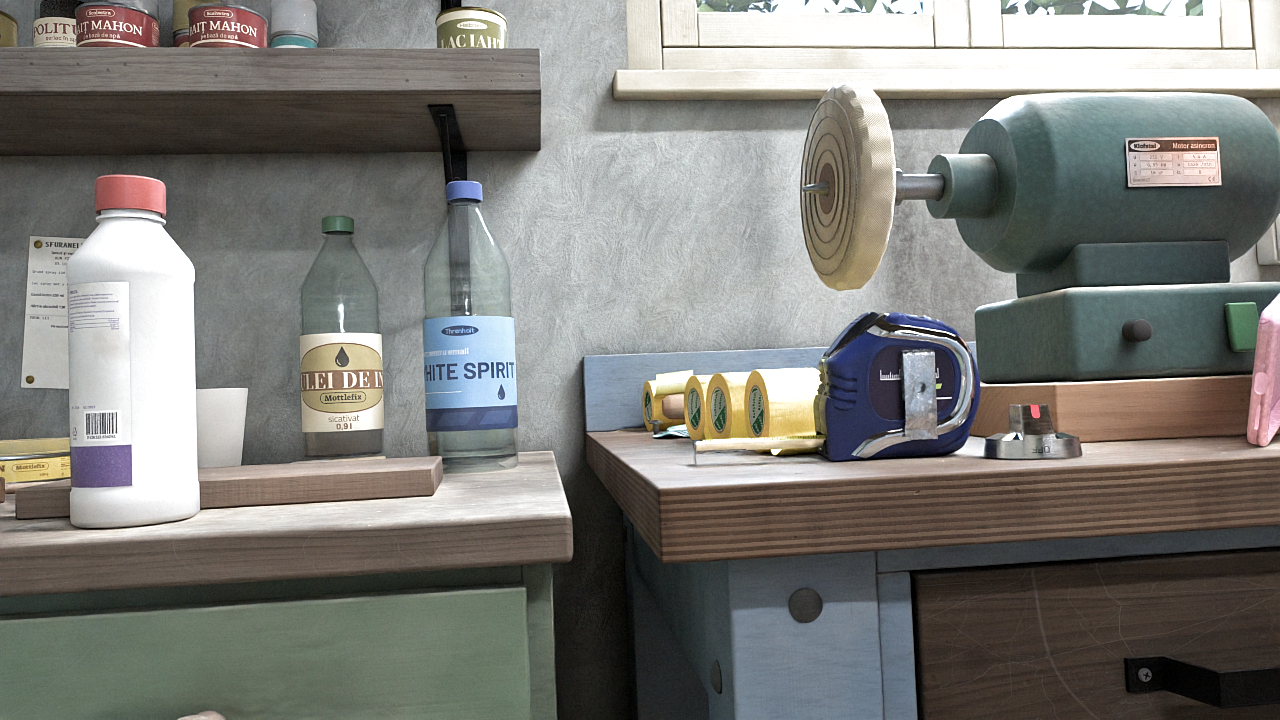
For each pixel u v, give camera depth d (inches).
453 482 28.28
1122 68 47.53
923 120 45.33
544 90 43.25
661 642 39.14
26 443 33.71
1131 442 23.12
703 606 22.56
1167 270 25.79
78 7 34.14
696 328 43.58
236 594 20.53
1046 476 17.77
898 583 19.12
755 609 18.60
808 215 28.61
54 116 35.20
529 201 42.94
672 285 43.54
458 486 26.94
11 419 39.95
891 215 24.10
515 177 42.91
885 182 23.78
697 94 43.28
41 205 40.47
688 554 16.91
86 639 19.37
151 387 20.74
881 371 20.82
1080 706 19.38
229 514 22.23
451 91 34.19
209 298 41.11
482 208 42.68
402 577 20.96
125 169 40.94
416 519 19.88
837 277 26.18
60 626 19.32
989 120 26.60
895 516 17.39
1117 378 24.59
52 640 19.29
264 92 33.46
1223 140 25.25
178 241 41.07
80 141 38.57
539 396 42.60
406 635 20.12
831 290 44.42
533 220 42.92
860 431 20.81
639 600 39.11
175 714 19.50
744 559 18.62
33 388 40.11
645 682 38.99
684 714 39.12
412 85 33.96
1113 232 25.44
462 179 42.51
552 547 19.90
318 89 33.57
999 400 26.22
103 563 18.85
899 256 44.89
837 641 18.76
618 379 42.18
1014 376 27.29
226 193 41.39
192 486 21.56
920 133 45.29
